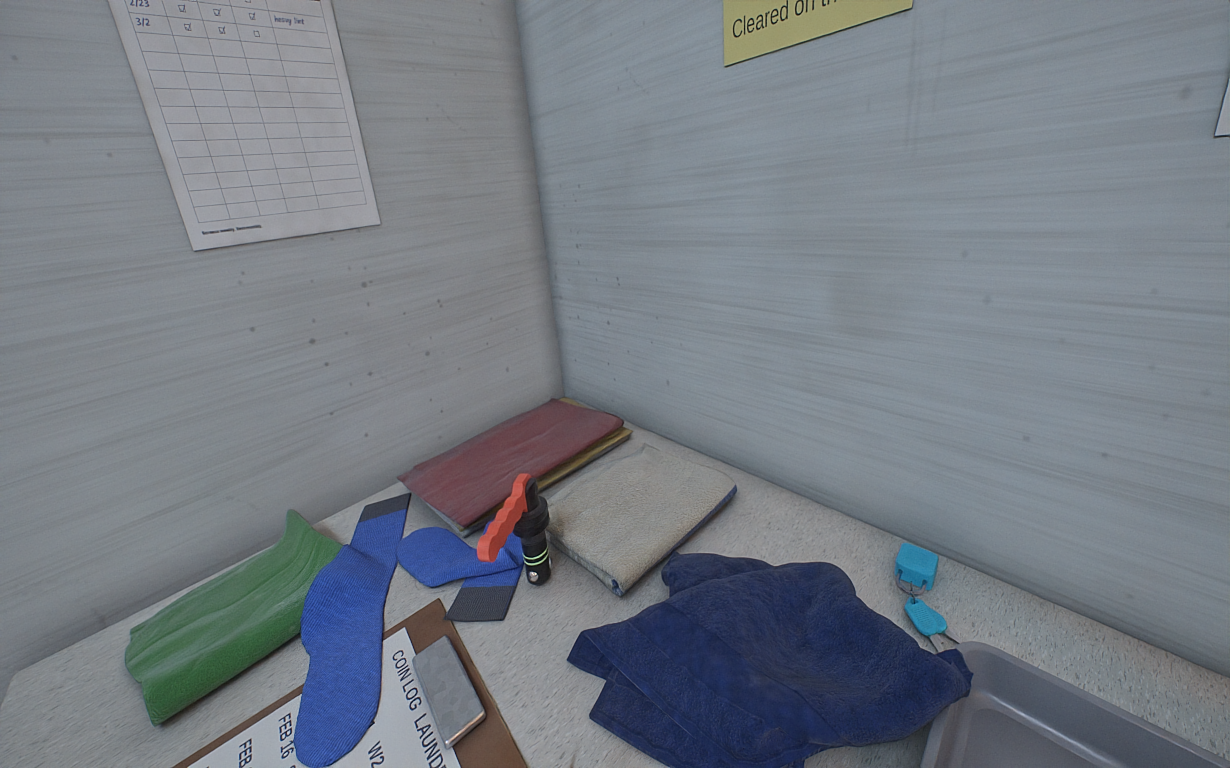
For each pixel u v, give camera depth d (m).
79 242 0.489
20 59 0.446
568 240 0.838
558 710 0.386
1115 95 0.325
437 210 0.744
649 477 0.623
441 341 0.781
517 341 0.885
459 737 0.367
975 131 0.385
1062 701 0.323
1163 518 0.361
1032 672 0.333
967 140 0.391
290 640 0.482
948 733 0.317
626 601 0.478
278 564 0.568
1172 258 0.325
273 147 0.587
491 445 0.740
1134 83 0.318
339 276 0.661
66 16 0.461
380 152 0.674
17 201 0.457
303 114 0.604
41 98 0.458
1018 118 0.364
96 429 0.518
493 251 0.823
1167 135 0.313
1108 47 0.322
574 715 0.381
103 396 0.518
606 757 0.351
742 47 0.511
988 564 0.461
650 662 0.389
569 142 0.768
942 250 0.423
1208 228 0.310
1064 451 0.395
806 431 0.575
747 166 0.544
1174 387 0.339
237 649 0.444
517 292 0.869
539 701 0.395
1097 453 0.380
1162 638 0.379
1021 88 0.359
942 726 0.308
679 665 0.379
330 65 0.616
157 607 0.547
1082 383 0.376
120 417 0.529
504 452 0.722
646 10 0.593
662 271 0.687
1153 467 0.358
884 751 0.334
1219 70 0.291
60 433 0.500
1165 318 0.334
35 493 0.494
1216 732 0.322
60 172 0.473
